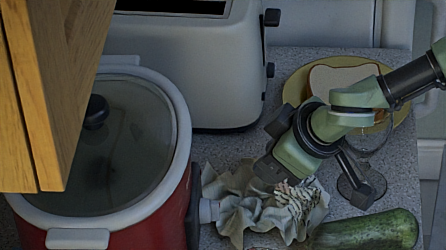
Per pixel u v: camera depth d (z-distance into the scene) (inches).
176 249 51.06
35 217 46.83
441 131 106.04
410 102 62.07
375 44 67.93
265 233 55.93
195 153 60.36
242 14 57.34
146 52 57.74
